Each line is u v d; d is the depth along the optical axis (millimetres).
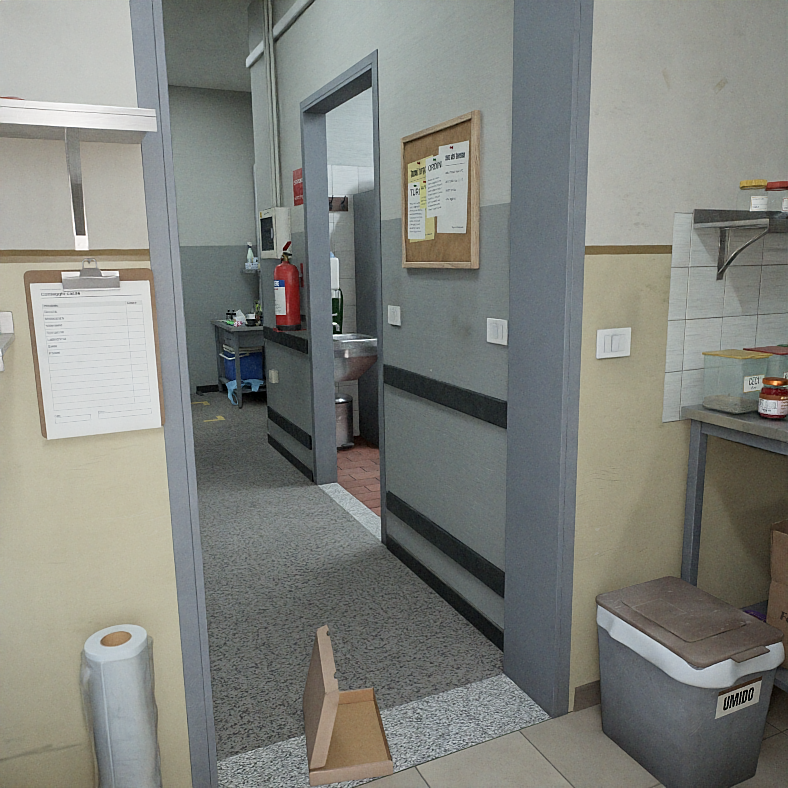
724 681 1620
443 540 2723
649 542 2104
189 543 1504
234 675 2290
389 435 3151
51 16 1245
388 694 2177
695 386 2076
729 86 1937
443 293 2571
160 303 1398
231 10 4703
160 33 1317
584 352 1879
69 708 1461
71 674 1452
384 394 3159
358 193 4945
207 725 1592
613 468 1993
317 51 3529
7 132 1197
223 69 6141
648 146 1854
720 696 1667
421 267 2664
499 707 2106
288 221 4210
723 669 1624
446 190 2452
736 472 2216
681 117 1884
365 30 2978
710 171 1960
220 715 2089
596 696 2106
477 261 2322
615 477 2002
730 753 1739
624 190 1844
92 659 1259
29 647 1408
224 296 7197
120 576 1460
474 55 2238
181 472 1472
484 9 2163
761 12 1941
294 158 4034
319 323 4044
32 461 1353
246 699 2163
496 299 2254
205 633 1554
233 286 7218
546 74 1801
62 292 1314
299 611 2701
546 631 2035
